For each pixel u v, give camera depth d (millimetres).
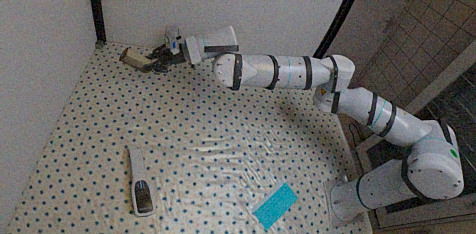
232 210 461
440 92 339
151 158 628
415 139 197
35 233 394
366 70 1266
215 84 885
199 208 481
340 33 1208
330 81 445
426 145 159
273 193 477
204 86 879
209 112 770
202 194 517
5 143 448
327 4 709
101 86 886
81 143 668
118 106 804
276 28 859
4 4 432
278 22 837
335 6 699
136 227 443
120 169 596
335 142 564
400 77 832
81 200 503
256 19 859
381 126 290
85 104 807
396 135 243
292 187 476
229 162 596
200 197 510
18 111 511
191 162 610
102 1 984
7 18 449
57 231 412
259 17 849
